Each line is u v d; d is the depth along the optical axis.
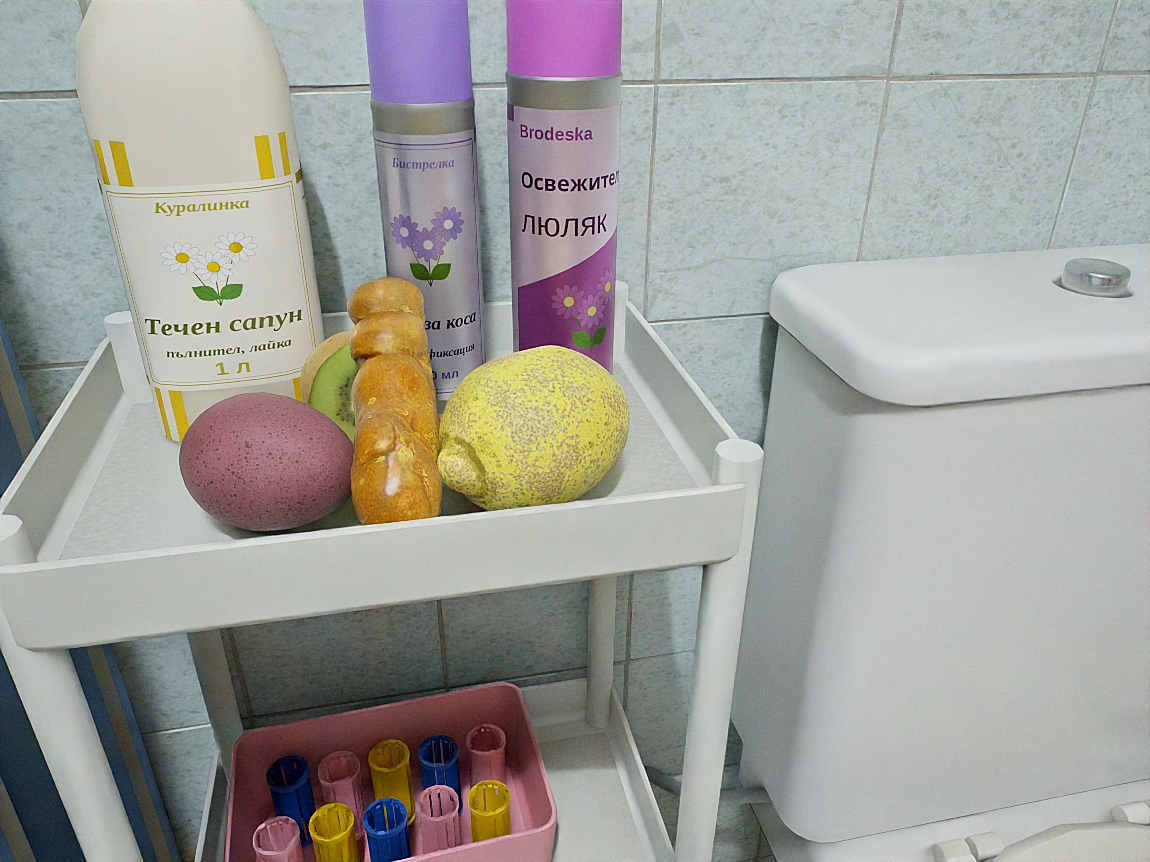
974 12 0.535
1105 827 0.612
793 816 0.633
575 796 0.644
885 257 0.602
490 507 0.374
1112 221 0.629
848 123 0.551
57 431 0.393
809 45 0.523
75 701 0.340
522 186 0.441
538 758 0.588
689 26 0.503
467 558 0.339
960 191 0.591
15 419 0.477
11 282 0.489
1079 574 0.551
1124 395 0.488
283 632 0.641
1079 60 0.565
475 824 0.571
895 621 0.535
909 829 0.650
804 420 0.546
